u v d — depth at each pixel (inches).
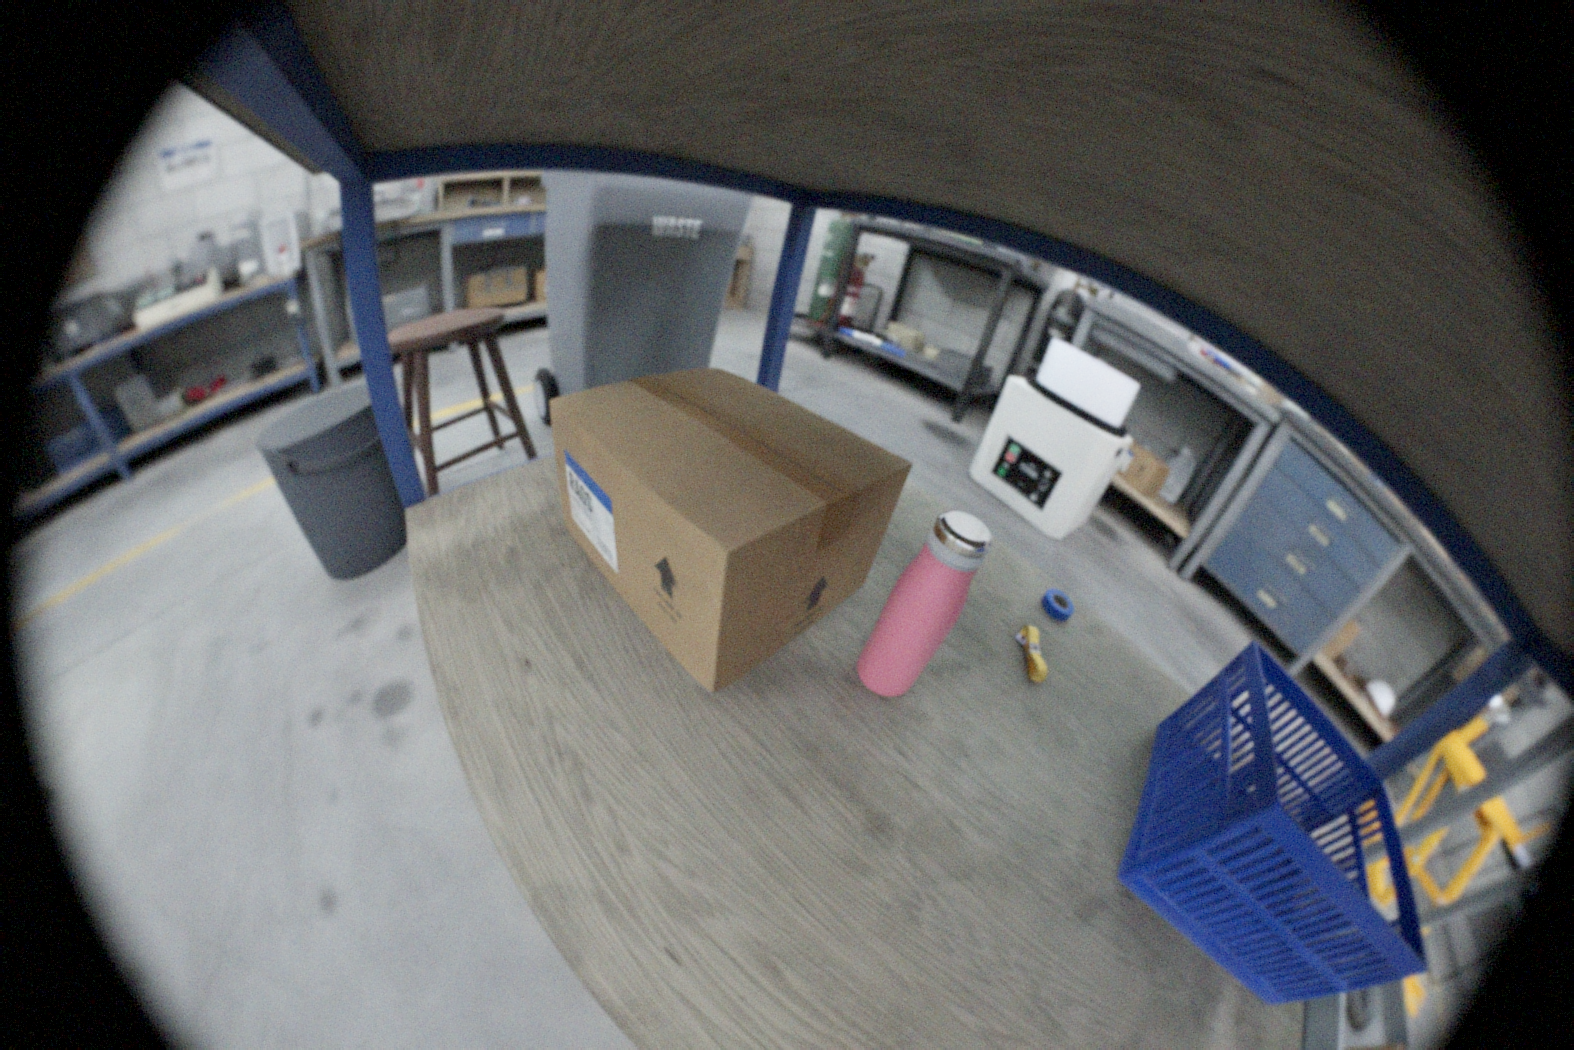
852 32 4.36
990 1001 8.52
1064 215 12.73
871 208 24.27
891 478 17.35
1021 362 83.50
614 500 15.09
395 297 50.03
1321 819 9.88
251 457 27.52
